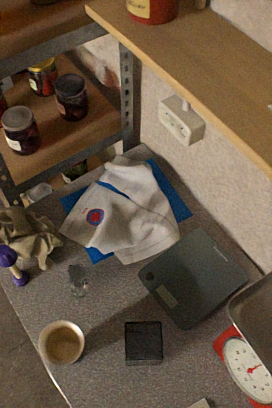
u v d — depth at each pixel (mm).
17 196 999
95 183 1051
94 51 1109
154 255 941
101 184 1052
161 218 955
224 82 515
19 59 704
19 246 892
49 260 920
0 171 893
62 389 776
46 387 1547
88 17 753
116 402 762
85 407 757
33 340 832
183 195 1033
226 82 515
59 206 1018
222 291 870
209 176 913
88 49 1139
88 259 937
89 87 1160
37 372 1580
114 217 976
